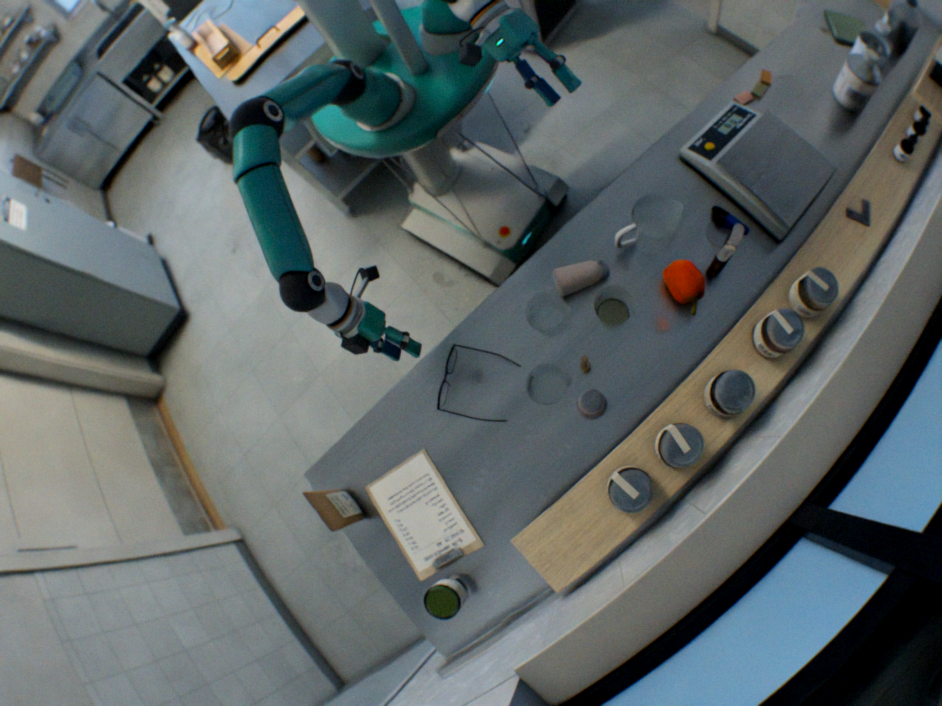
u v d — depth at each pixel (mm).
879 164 702
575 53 2045
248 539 1959
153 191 2728
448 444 930
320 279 645
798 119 865
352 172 2001
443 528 893
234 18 1566
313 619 1799
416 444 947
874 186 699
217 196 2478
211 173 2551
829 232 716
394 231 2071
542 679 503
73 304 1638
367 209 2138
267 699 1304
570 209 1880
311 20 914
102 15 2136
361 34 1012
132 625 1086
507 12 528
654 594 495
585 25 2072
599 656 493
